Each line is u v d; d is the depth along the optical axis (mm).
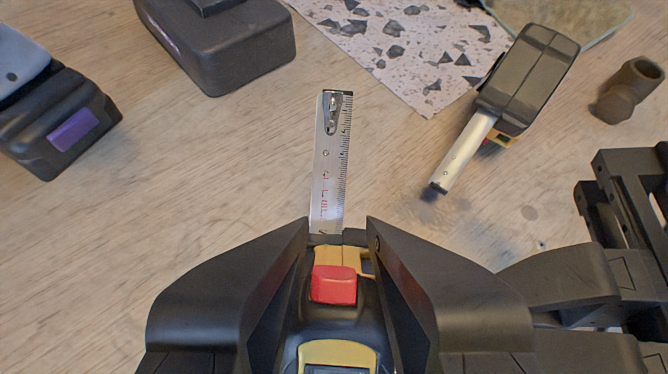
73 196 252
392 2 395
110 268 229
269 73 327
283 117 302
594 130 323
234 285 78
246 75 307
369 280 130
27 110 227
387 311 112
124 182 260
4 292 216
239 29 283
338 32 362
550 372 109
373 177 279
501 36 380
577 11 373
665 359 105
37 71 237
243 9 296
